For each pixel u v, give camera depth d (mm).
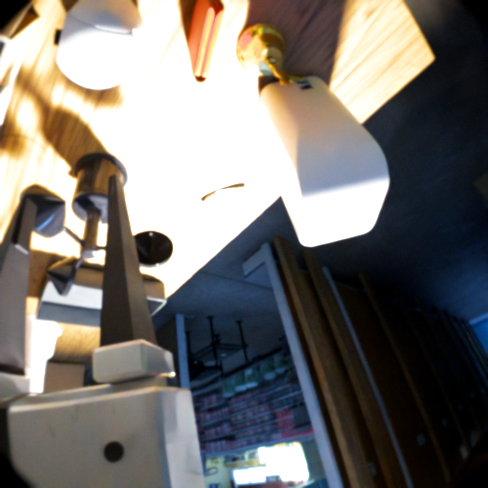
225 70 347
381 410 1915
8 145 354
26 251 141
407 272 3193
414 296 3976
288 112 316
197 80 268
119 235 128
